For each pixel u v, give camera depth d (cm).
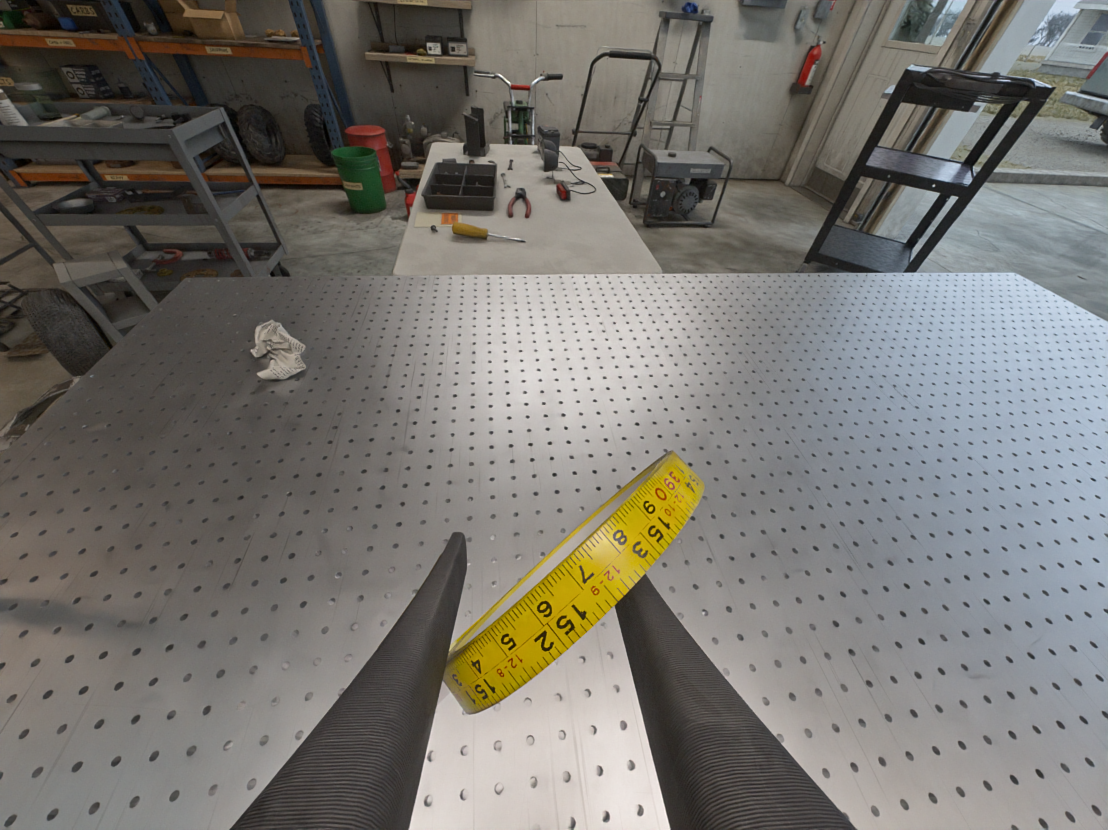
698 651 6.5
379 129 299.2
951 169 215.4
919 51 289.4
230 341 61.2
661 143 377.3
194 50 252.0
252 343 61.1
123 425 48.7
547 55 319.2
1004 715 33.2
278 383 55.4
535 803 27.9
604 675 33.6
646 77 315.8
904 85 182.8
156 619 34.9
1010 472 52.1
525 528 42.5
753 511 45.8
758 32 326.3
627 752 30.2
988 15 228.6
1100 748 32.0
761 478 49.0
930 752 31.2
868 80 330.2
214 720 30.0
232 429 49.3
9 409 146.6
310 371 57.5
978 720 32.9
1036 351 73.1
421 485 45.4
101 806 26.5
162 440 47.5
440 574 8.1
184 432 48.6
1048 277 287.9
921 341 73.0
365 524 41.7
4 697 30.1
